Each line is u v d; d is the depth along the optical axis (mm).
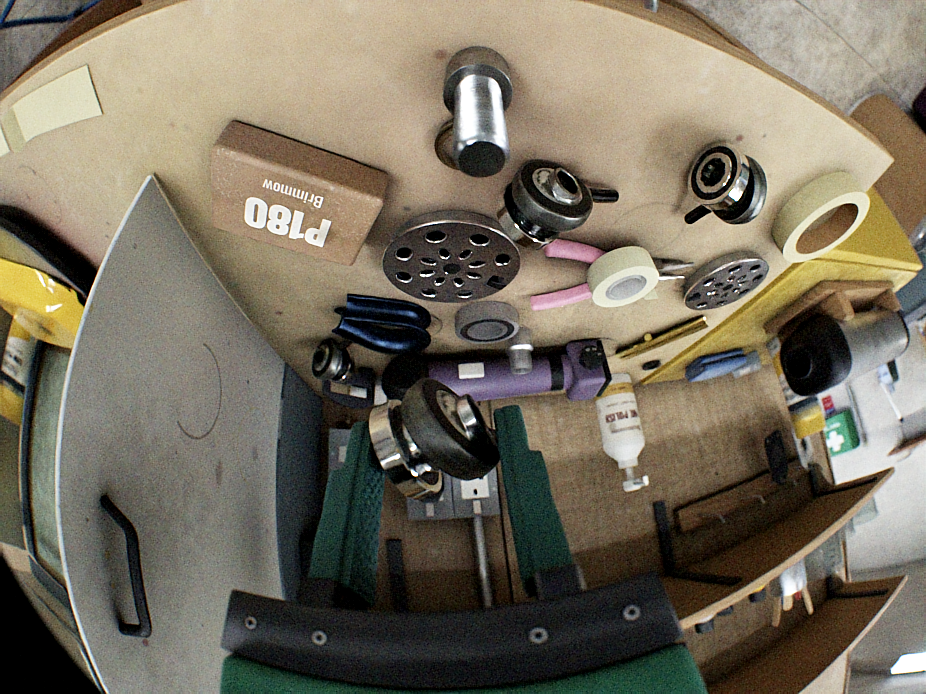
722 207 194
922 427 1268
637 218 260
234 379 262
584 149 202
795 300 464
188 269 196
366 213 184
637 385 724
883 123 995
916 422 1325
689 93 173
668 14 346
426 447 114
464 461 115
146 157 135
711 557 523
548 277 312
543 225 185
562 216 180
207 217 190
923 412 1288
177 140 137
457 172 204
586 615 56
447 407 128
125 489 91
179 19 86
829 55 935
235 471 232
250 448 272
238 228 173
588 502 569
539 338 422
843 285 431
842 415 1864
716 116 187
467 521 509
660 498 594
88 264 182
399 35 131
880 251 420
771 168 226
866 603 333
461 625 55
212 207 155
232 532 196
